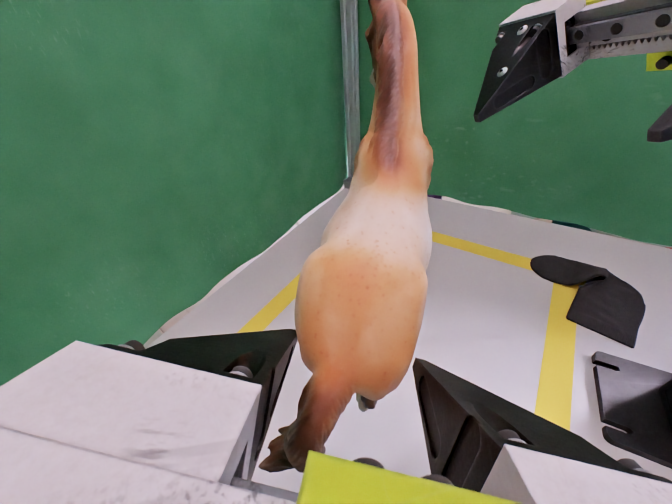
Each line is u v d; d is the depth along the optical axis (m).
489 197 0.731
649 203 0.557
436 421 0.092
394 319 0.097
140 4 0.367
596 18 0.164
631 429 0.340
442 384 0.095
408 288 0.099
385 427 0.373
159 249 0.479
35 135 0.326
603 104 0.520
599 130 0.544
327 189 0.833
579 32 0.170
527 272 0.558
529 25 0.178
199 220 0.530
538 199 0.666
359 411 0.391
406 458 0.346
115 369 0.058
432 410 0.098
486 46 0.571
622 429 0.347
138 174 0.418
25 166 0.323
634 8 0.148
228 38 0.462
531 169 0.645
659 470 0.317
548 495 0.050
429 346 0.456
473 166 0.705
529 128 0.607
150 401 0.052
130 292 0.466
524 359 0.426
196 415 0.052
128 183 0.411
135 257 0.459
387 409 0.390
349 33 0.658
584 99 0.530
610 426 0.352
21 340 0.371
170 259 0.500
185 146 0.469
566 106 0.552
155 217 0.456
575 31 0.171
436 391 0.096
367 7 0.643
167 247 0.488
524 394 0.389
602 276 0.485
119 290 0.449
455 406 0.082
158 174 0.444
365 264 0.101
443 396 0.090
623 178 0.564
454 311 0.503
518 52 0.177
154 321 0.519
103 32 0.344
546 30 0.169
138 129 0.403
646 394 0.367
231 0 0.448
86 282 0.403
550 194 0.646
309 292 0.105
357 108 0.770
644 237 0.589
